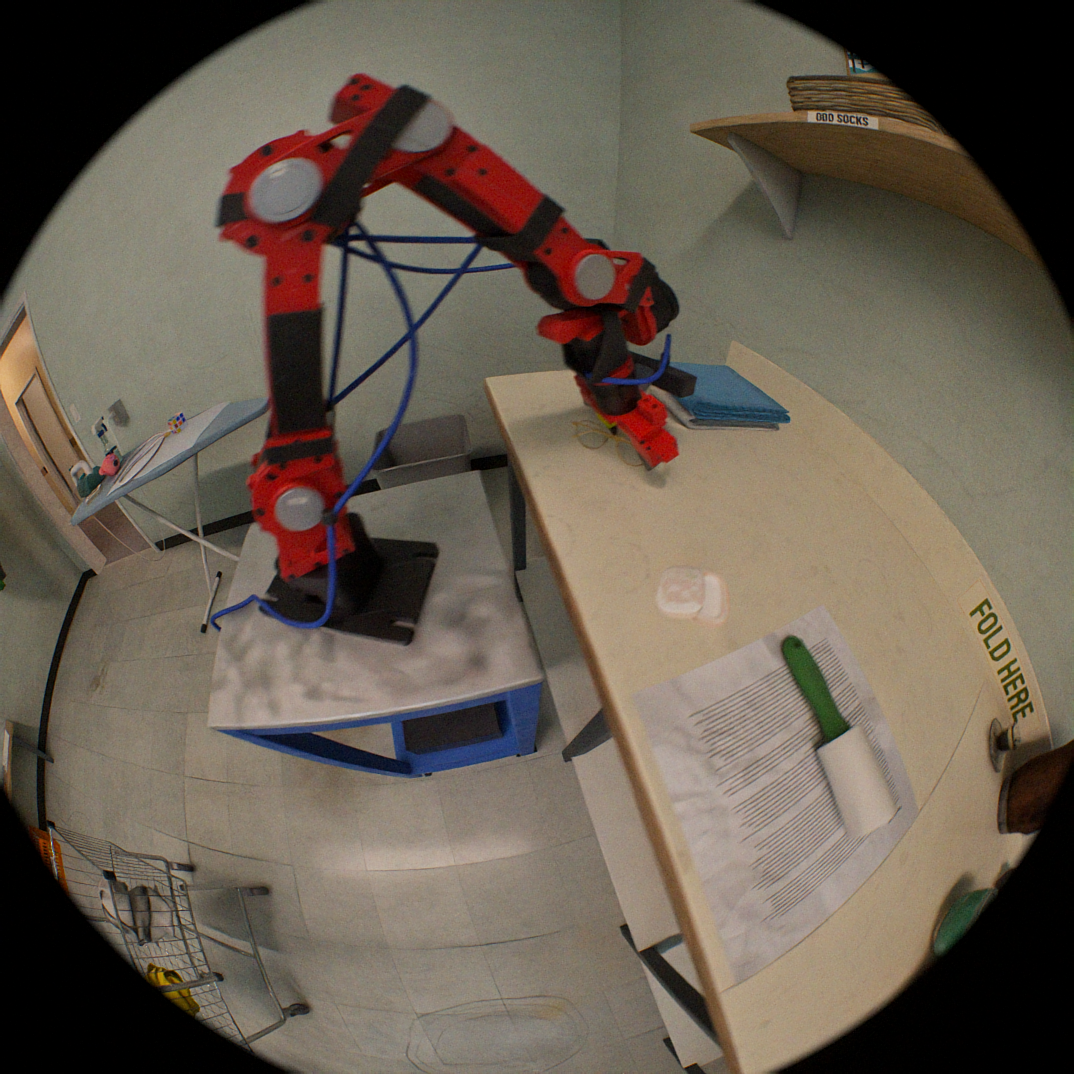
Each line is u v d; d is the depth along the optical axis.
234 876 0.494
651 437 0.370
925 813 0.116
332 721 0.263
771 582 0.345
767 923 0.112
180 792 0.639
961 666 0.219
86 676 0.762
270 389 0.168
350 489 0.247
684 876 0.163
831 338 0.460
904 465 0.383
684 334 0.935
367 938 0.485
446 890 0.655
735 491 0.452
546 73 0.425
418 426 1.312
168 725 0.814
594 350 0.304
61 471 1.451
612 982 0.410
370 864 0.681
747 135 0.227
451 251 1.019
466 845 0.765
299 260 0.124
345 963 0.386
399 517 0.428
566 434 0.534
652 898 0.508
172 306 0.665
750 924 0.117
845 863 0.126
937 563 0.323
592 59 0.356
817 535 0.397
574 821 0.824
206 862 0.482
